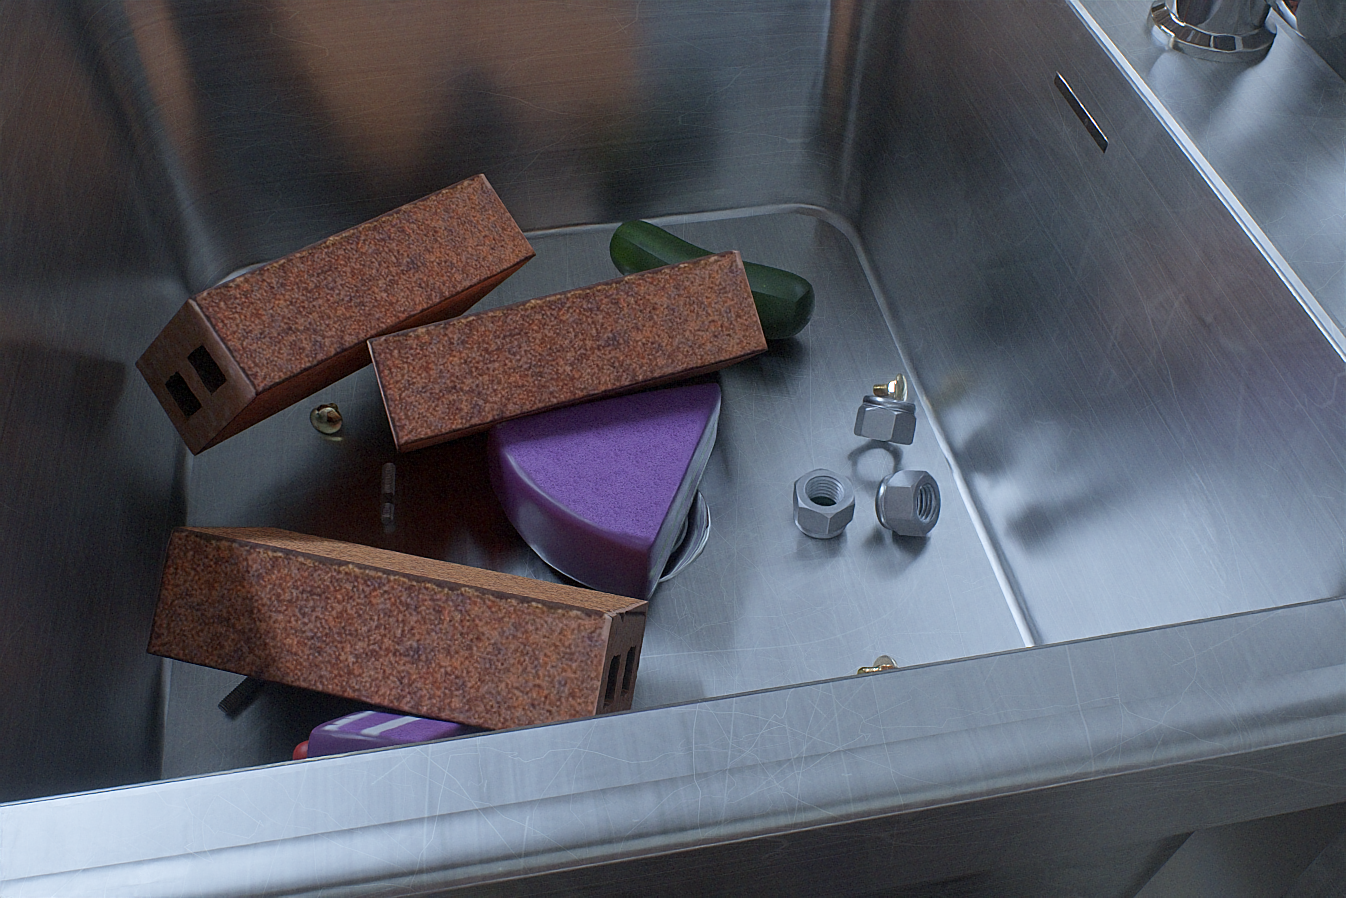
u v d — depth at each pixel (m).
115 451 0.632
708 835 0.287
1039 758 0.298
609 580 0.651
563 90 0.810
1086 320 0.567
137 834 0.287
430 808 0.292
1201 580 0.494
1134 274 0.521
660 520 0.638
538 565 0.691
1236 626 0.326
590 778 0.297
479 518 0.713
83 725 0.538
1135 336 0.525
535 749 0.302
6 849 0.284
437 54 0.777
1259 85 0.501
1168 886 0.802
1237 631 0.324
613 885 0.294
